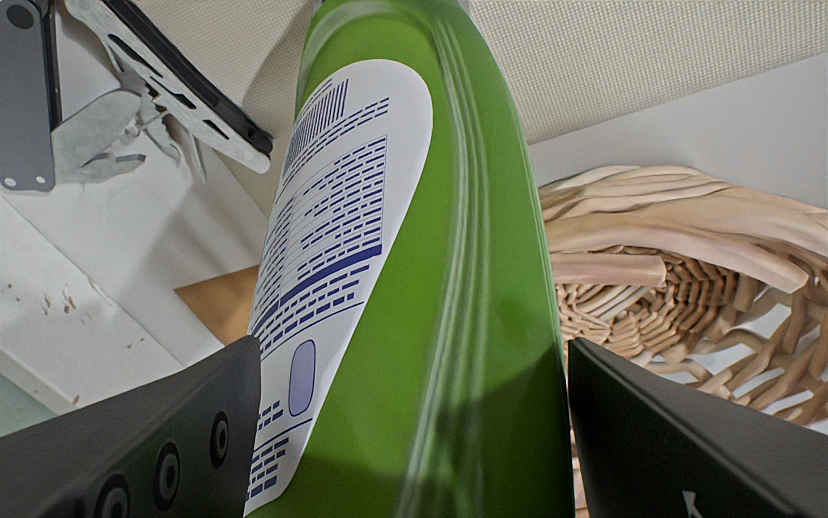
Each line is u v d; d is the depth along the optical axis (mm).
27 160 327
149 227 379
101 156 332
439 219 140
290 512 122
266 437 137
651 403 92
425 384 117
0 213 368
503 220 140
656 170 303
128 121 305
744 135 299
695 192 255
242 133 307
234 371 120
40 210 378
